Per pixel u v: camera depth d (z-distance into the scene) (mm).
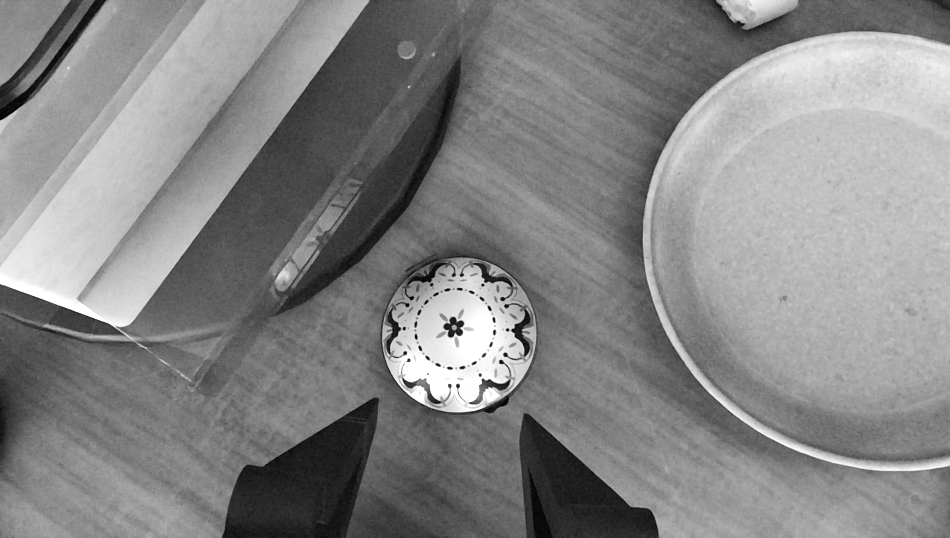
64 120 221
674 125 362
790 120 353
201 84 259
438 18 370
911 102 347
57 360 365
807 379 331
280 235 354
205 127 272
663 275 331
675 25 372
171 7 231
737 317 339
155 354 362
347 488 266
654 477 333
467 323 328
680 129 335
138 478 351
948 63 335
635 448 336
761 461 330
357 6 310
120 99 233
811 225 344
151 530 346
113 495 351
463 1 383
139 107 241
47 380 364
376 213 355
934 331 331
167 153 263
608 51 372
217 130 278
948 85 339
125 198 258
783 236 344
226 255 354
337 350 355
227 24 254
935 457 302
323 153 358
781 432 309
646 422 337
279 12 272
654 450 335
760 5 351
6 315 363
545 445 270
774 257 342
